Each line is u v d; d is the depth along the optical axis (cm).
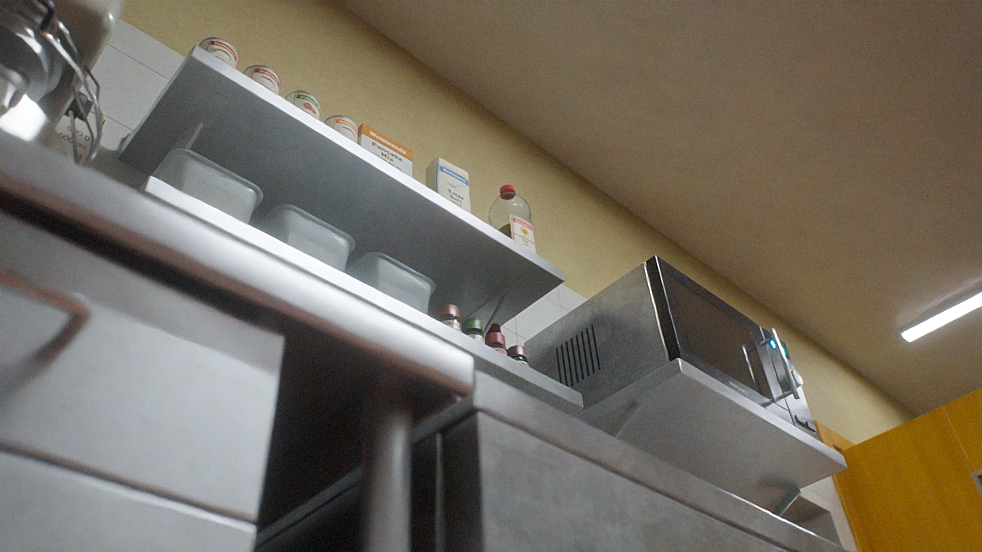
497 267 180.2
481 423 66.8
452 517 64.0
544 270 181.5
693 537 79.5
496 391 70.4
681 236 325.7
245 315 61.7
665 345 162.9
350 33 238.8
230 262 55.5
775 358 191.8
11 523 39.6
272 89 153.8
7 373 43.3
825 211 318.1
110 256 56.4
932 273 348.6
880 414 391.2
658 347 163.6
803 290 354.0
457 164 241.1
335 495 78.8
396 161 176.5
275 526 85.5
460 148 247.5
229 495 48.5
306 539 79.4
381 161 159.5
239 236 122.7
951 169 303.8
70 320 44.6
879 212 319.6
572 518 68.3
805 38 259.3
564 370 182.5
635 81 269.2
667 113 279.5
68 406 44.7
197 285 59.0
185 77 140.6
